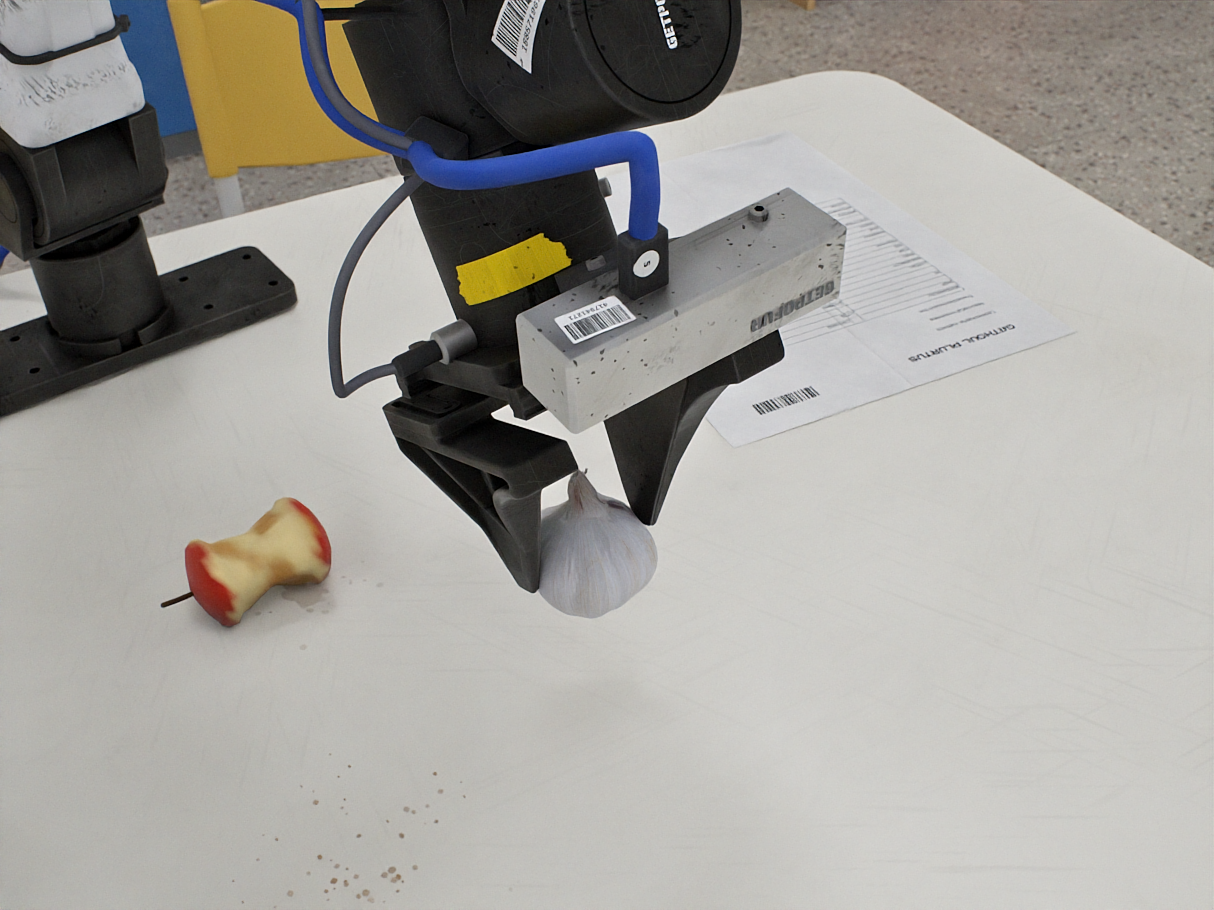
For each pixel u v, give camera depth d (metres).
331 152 1.137
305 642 0.566
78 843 0.490
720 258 0.346
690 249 0.349
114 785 0.511
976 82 2.421
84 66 0.618
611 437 0.503
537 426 0.677
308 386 0.717
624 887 0.464
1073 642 0.542
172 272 0.795
